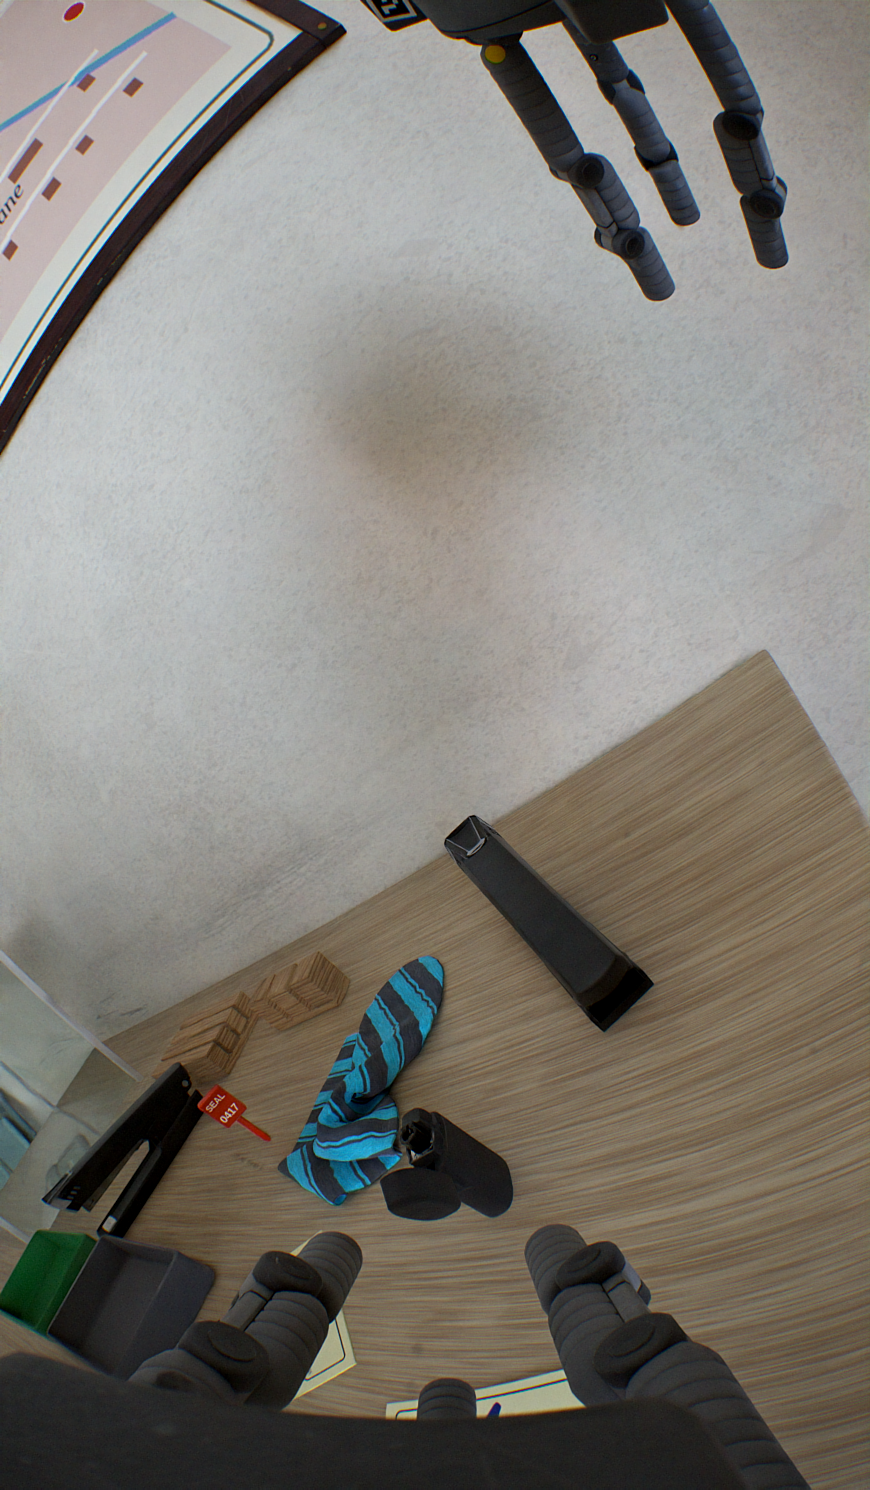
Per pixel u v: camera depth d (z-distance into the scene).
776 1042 0.219
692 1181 0.196
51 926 0.871
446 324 0.425
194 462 0.515
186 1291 0.296
